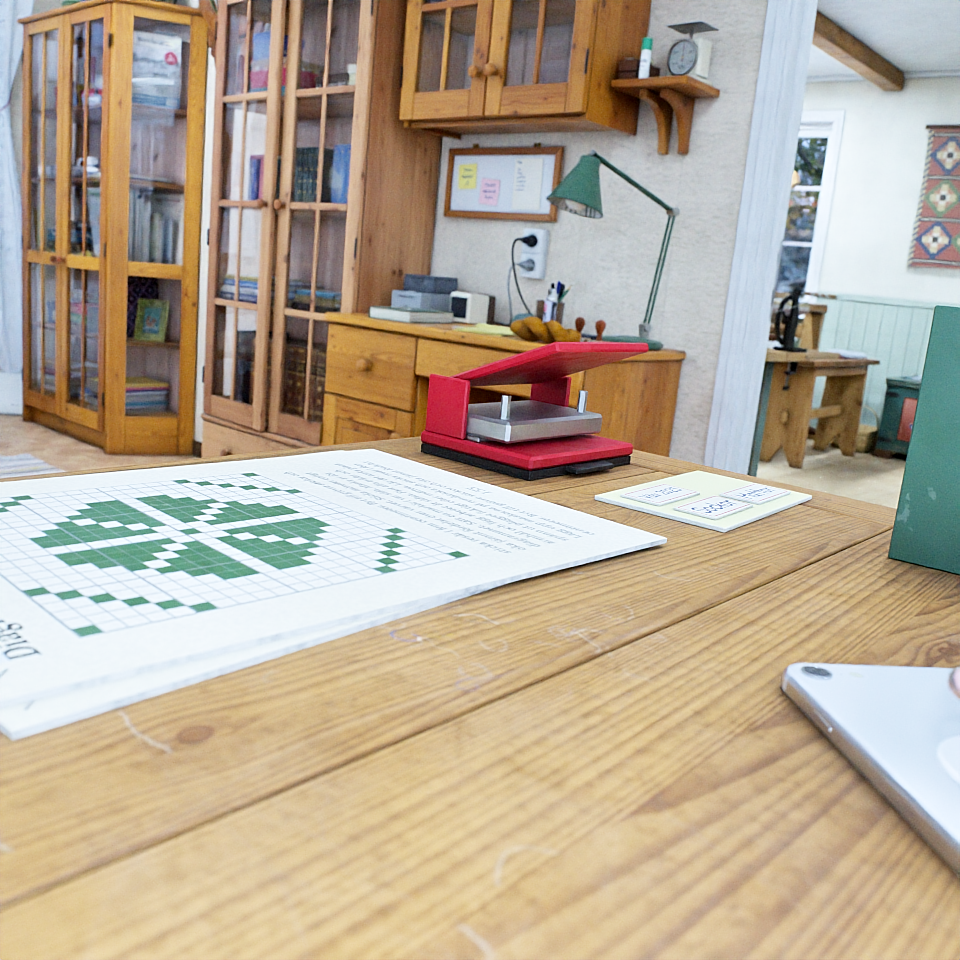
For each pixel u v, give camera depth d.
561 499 0.506
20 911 0.161
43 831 0.183
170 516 0.390
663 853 0.196
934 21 4.801
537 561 0.377
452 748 0.232
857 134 6.156
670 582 0.380
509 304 2.759
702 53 2.281
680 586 0.376
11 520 0.364
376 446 0.602
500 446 0.565
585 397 0.623
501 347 2.302
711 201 2.414
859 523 0.515
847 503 0.564
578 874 0.187
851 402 5.753
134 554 0.339
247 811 0.197
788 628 0.339
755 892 0.186
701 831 0.206
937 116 5.821
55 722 0.223
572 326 2.741
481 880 0.182
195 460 0.516
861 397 5.709
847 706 0.260
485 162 2.864
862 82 6.096
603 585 0.369
